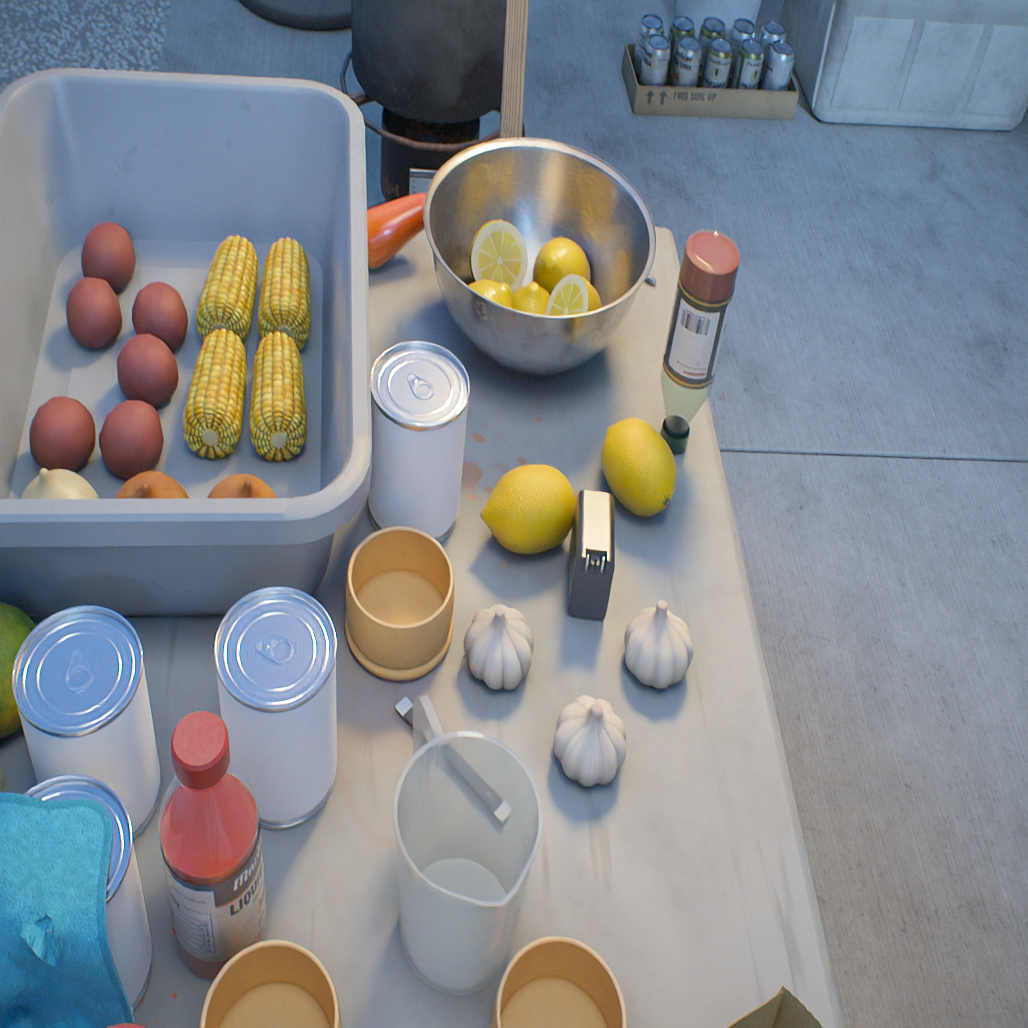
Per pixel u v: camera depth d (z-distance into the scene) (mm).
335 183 1132
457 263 1148
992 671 1982
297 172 1152
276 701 752
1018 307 2577
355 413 876
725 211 2662
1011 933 1706
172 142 1124
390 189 2285
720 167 2761
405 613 930
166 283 1072
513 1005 760
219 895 701
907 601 2050
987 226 2744
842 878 1727
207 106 1112
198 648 905
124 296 1116
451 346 1135
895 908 1708
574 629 955
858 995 1626
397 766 865
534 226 1186
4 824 675
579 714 864
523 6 1658
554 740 869
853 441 2270
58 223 1128
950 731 1901
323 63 2828
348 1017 756
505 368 1098
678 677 918
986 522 2184
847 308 2507
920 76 2845
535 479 963
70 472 920
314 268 1168
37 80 1077
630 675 935
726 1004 789
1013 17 2777
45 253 1106
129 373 1011
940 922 1703
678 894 831
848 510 2162
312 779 807
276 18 2889
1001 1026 1623
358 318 937
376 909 800
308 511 817
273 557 867
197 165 1137
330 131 1125
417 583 948
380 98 2105
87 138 1112
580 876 831
